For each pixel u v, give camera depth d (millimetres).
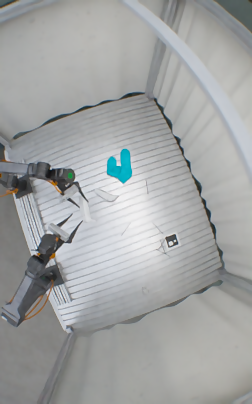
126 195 1036
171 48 226
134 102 1061
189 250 1023
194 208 1032
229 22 248
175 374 475
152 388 461
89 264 1021
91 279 1030
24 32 396
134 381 521
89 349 837
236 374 360
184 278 1028
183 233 1027
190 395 360
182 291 1013
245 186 639
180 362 526
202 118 724
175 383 434
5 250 1812
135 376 549
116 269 1020
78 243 1026
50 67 634
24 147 1050
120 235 1027
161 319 889
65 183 653
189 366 488
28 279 581
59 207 1034
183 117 857
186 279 1016
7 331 1772
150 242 1025
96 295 1014
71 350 852
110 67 757
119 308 1010
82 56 632
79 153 1046
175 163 1043
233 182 700
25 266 1805
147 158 1056
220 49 387
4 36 377
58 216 1032
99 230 1028
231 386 327
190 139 924
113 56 680
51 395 479
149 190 1037
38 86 740
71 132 1052
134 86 1001
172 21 473
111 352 753
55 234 644
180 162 1043
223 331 583
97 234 1028
